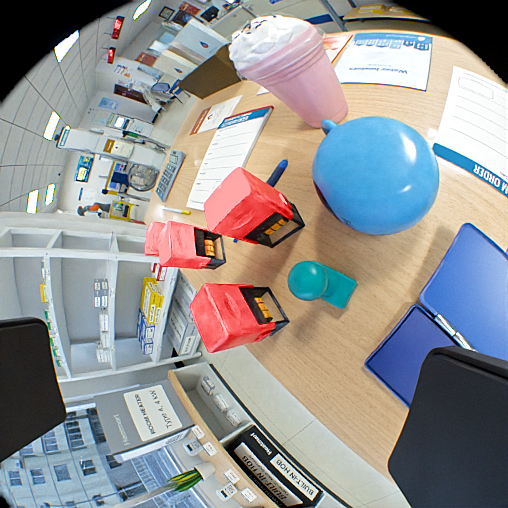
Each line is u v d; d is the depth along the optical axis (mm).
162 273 1071
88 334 1108
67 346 854
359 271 165
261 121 224
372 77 107
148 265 1234
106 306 885
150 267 1153
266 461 937
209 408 1545
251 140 239
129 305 1285
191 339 1488
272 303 232
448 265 98
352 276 169
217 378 1437
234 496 872
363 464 741
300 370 208
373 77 106
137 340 1512
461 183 88
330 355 185
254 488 741
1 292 346
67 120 1651
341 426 172
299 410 1039
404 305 138
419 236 125
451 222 103
